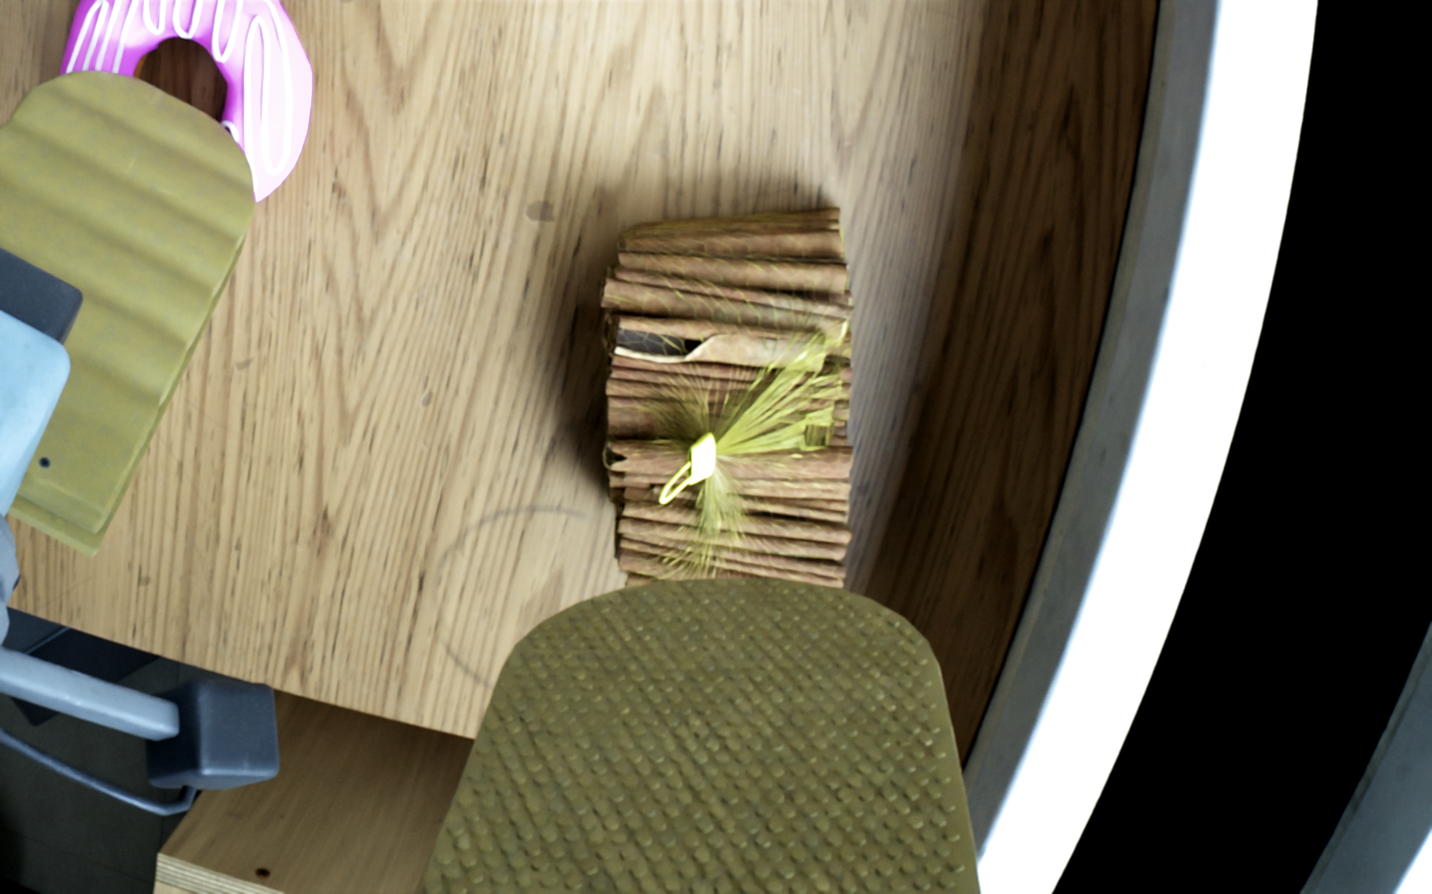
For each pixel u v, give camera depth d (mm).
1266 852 257
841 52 410
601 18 441
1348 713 248
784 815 181
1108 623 282
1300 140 254
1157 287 282
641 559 392
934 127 399
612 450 391
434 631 485
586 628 260
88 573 543
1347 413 251
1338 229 251
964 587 404
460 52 461
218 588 519
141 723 261
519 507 468
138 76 495
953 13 393
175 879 521
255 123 456
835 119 413
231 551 515
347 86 478
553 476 462
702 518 378
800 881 163
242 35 454
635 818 190
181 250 410
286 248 493
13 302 299
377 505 489
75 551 544
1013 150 389
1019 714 307
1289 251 257
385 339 482
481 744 222
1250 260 262
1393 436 244
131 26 472
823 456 364
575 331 454
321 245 488
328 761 608
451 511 478
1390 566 243
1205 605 270
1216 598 268
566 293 454
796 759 196
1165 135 291
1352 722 247
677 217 437
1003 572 398
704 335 379
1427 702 225
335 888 506
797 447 370
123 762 1593
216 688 267
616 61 440
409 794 582
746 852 173
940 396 405
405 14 467
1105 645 282
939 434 405
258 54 453
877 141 408
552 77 449
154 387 372
